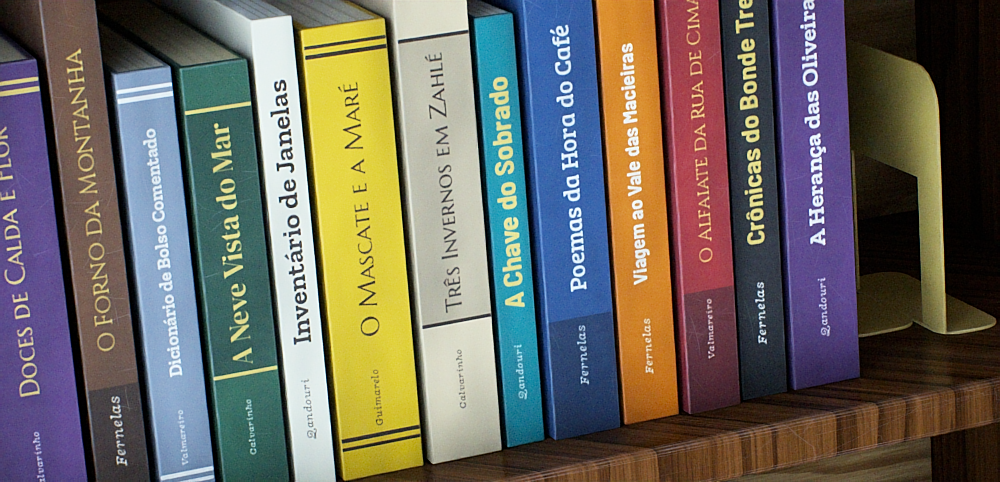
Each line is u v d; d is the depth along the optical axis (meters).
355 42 1.197
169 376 1.202
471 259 1.238
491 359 1.252
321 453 1.233
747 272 1.291
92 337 1.187
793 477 1.610
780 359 1.307
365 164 1.211
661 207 1.266
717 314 1.285
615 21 1.238
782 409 1.290
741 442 1.267
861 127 1.419
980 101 1.517
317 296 1.216
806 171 1.289
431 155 1.220
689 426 1.277
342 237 1.215
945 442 1.619
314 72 1.194
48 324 1.176
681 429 1.274
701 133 1.262
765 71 1.271
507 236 1.244
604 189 1.253
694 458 1.261
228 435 1.215
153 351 1.197
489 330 1.249
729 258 1.281
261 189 1.206
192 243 1.201
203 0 1.247
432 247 1.230
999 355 1.341
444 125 1.219
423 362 1.242
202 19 1.255
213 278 1.197
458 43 1.213
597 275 1.261
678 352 1.292
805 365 1.312
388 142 1.213
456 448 1.256
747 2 1.260
